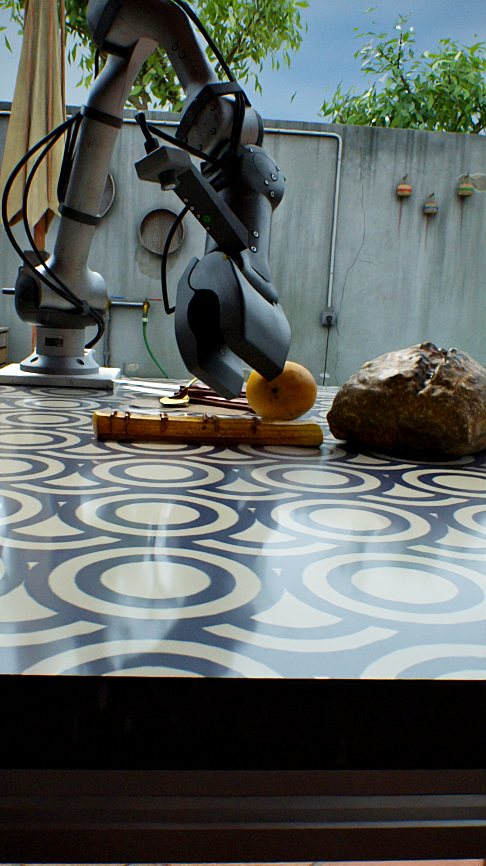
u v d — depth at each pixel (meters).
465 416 0.676
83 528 0.433
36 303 1.061
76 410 0.857
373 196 5.203
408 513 0.502
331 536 0.443
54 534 0.419
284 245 5.218
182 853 0.291
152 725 0.271
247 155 0.836
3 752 0.269
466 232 5.276
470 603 0.352
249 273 0.765
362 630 0.317
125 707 0.270
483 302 5.355
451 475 0.626
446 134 5.169
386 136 5.149
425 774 0.294
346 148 5.146
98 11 0.952
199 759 0.275
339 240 5.234
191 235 5.172
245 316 0.715
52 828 0.285
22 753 0.269
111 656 0.282
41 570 0.364
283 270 5.243
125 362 5.274
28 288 1.058
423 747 0.281
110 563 0.379
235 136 0.840
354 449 0.716
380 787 0.294
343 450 0.708
